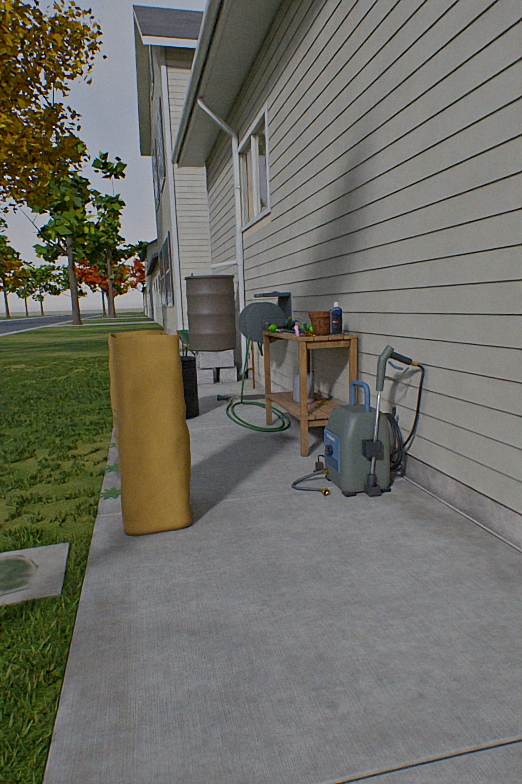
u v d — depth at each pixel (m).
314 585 1.680
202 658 1.357
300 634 1.438
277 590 1.659
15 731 1.160
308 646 1.388
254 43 4.631
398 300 2.570
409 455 2.611
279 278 4.638
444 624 1.462
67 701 1.232
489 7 1.829
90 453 3.321
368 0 2.668
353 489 2.419
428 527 2.074
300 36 3.669
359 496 2.423
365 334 2.976
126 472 2.040
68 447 3.478
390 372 2.704
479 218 1.934
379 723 1.134
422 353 2.387
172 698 1.226
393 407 2.553
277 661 1.335
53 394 5.753
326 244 3.468
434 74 2.155
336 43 3.084
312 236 3.719
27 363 9.114
